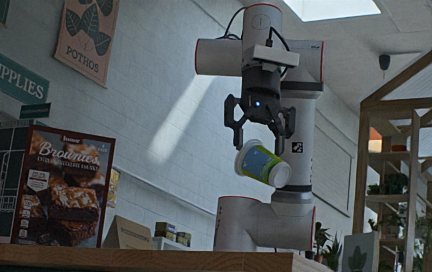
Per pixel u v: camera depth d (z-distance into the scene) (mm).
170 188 9061
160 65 9006
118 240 1711
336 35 11372
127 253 1497
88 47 7860
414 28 10841
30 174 1790
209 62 1746
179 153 9259
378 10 10617
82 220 1791
